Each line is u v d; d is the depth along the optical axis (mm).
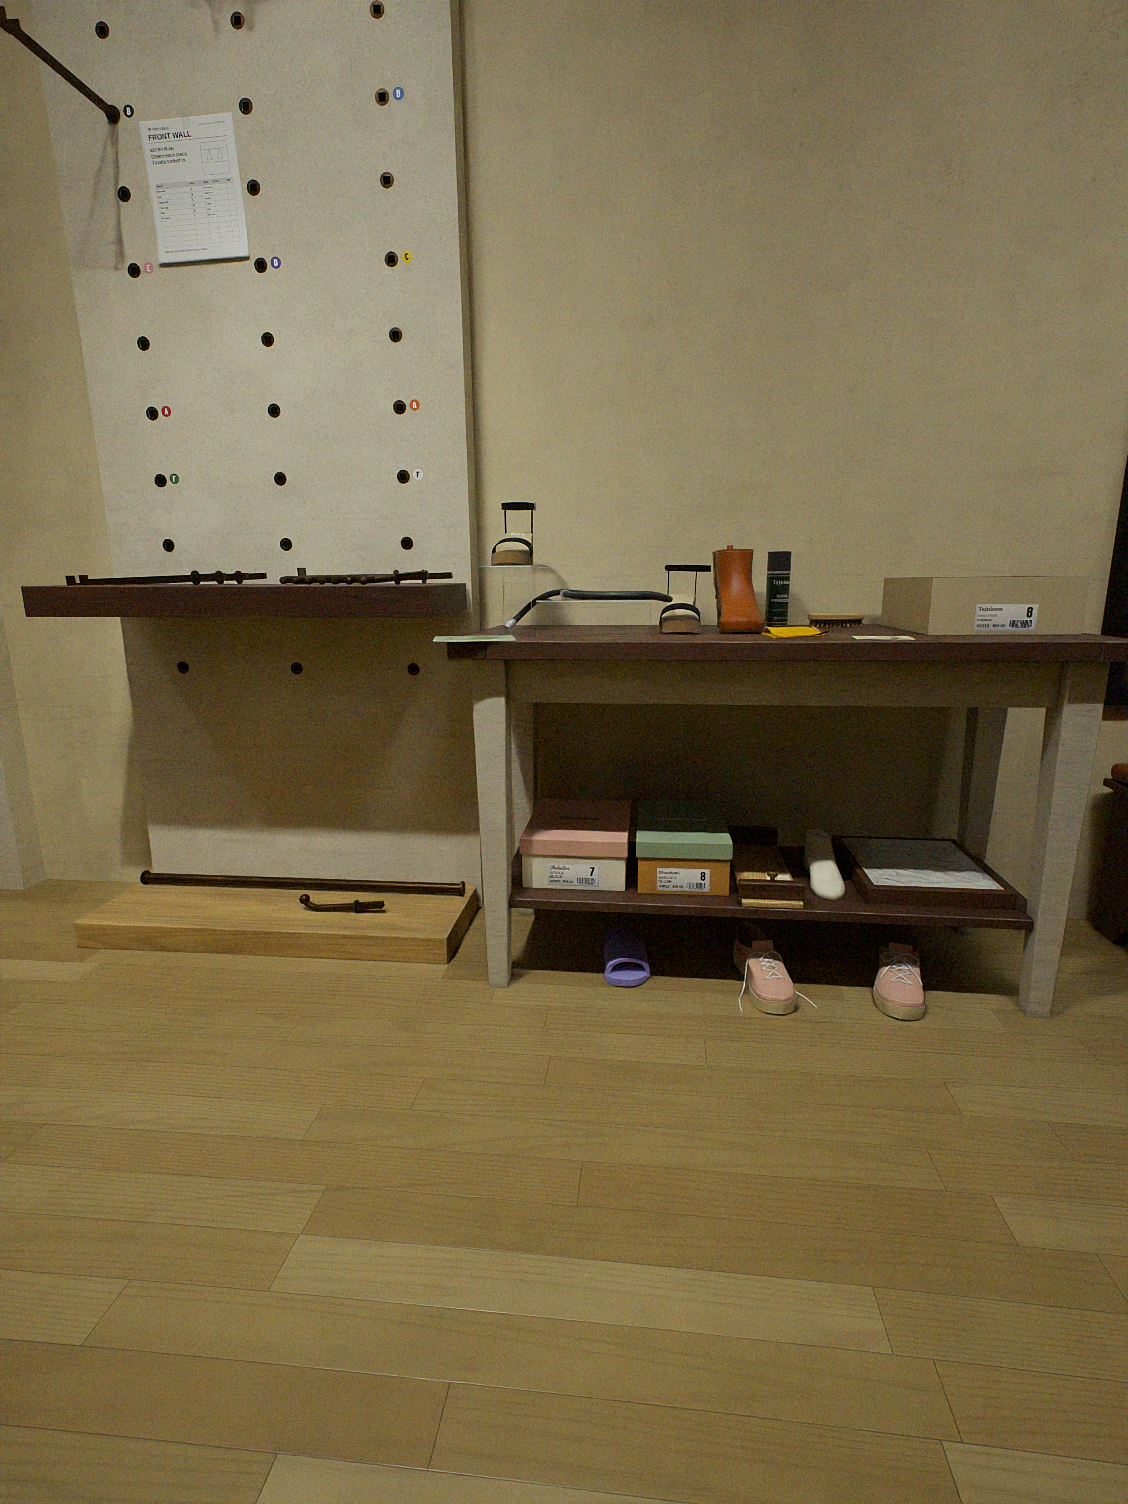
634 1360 865
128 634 1985
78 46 1705
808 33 1620
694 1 1630
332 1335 897
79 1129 1235
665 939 1851
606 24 1655
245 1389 840
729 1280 960
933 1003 1571
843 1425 801
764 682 1449
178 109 1709
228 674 1979
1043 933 1479
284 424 1828
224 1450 784
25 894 2154
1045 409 1718
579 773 2016
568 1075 1350
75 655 2102
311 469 1843
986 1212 1062
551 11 1662
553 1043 1442
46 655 2111
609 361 1794
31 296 1910
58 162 1760
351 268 1738
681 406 1798
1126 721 1839
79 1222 1058
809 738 1930
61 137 1748
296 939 1768
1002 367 1709
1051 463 1739
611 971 1675
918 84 1618
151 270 1787
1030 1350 878
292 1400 829
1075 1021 1509
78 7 1689
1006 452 1744
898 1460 771
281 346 1791
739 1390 834
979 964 1727
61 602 1657
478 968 1720
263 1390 839
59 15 1697
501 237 1764
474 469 1874
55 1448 790
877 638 1405
